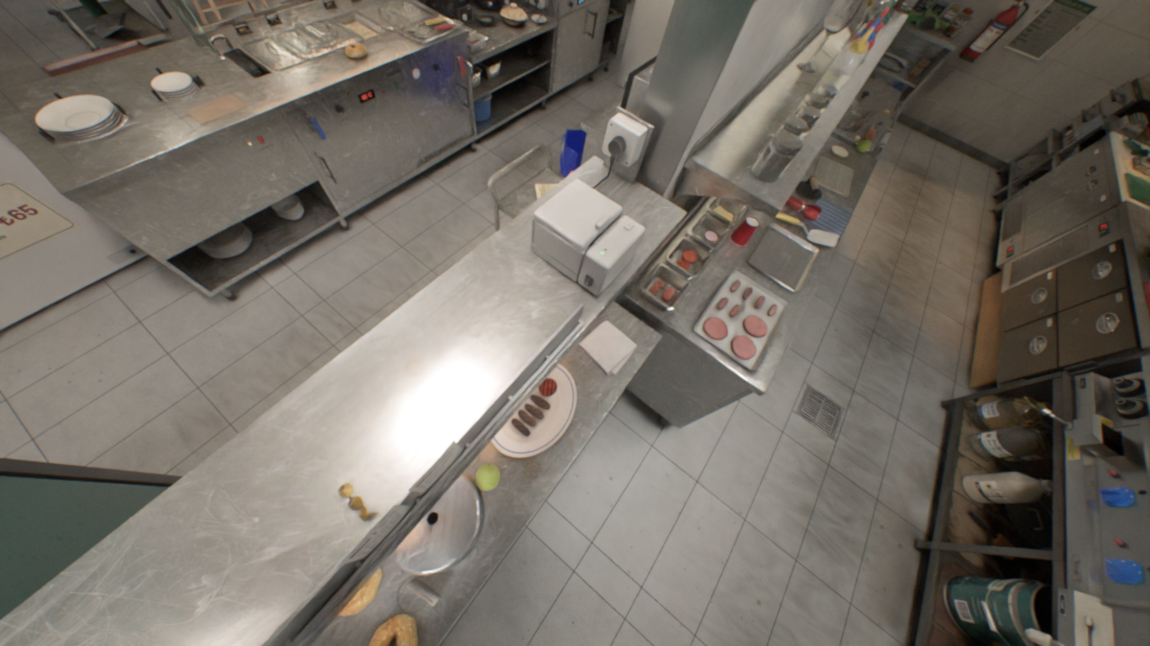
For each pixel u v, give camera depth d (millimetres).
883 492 2037
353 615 841
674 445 2023
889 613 1752
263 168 1796
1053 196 2855
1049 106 3416
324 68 1844
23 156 1580
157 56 1731
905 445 2194
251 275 2213
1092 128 2875
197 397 1843
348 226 2452
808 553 1838
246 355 1976
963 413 2204
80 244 1892
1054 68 3259
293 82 1759
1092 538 1361
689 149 886
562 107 3470
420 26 2156
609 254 655
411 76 2105
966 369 2533
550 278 742
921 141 3999
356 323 2144
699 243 1540
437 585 887
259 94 1686
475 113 2883
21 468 774
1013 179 3539
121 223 1496
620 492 1871
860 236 3086
